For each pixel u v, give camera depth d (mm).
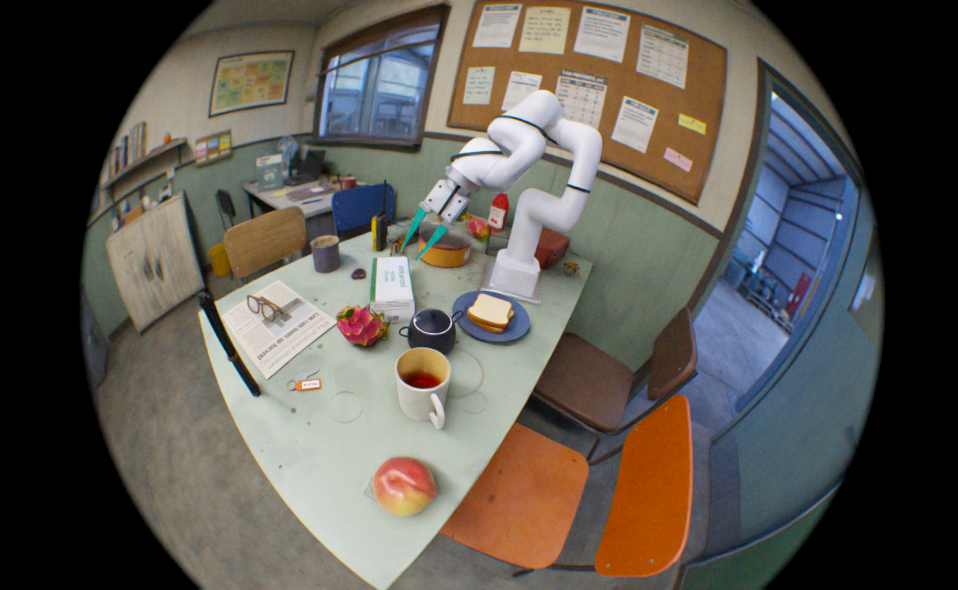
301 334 459
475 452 359
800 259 3557
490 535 434
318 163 1537
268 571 282
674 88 553
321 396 370
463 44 844
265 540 399
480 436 384
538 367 533
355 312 434
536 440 679
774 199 4727
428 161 1294
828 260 517
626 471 422
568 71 739
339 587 379
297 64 1238
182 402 622
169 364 710
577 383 887
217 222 1424
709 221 737
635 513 299
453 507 279
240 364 275
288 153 1693
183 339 903
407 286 577
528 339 600
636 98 667
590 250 1088
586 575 550
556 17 595
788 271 4269
